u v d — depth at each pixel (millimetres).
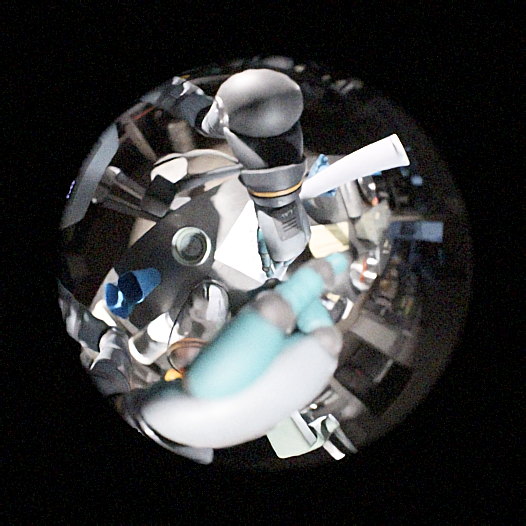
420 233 2624
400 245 2876
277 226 124
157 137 446
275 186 81
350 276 497
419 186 1174
